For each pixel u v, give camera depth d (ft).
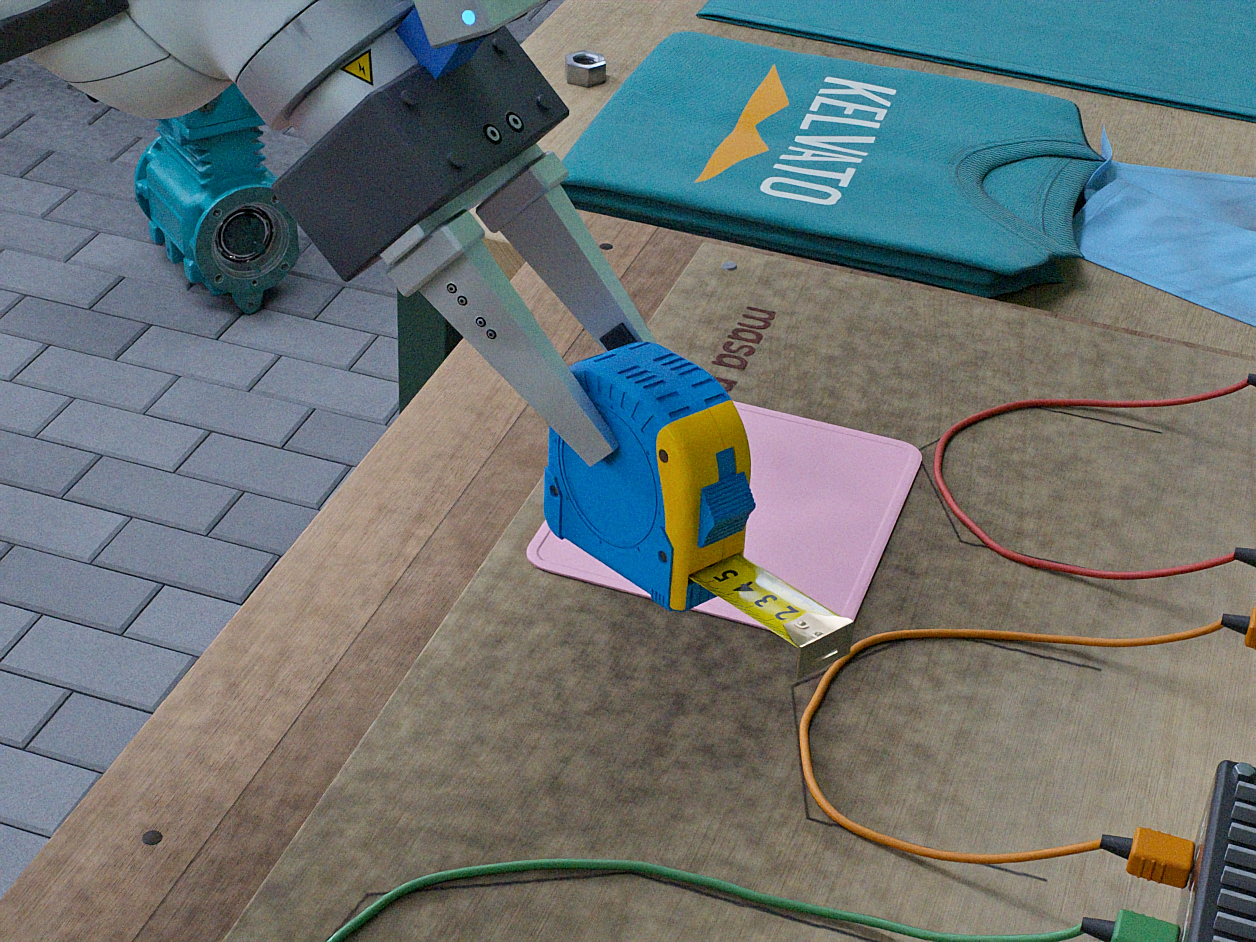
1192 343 4.046
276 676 3.114
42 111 10.994
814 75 5.013
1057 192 4.667
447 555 3.377
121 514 8.174
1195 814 2.914
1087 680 3.140
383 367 9.112
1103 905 2.763
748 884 2.762
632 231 4.304
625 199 4.511
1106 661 3.179
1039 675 3.144
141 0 2.274
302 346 9.223
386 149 2.221
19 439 8.529
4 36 2.250
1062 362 3.889
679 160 4.636
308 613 3.239
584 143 4.653
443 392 3.771
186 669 7.426
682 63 5.032
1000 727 3.043
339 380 9.012
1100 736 3.038
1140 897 2.778
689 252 4.243
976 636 3.203
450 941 2.655
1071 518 3.481
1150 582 3.347
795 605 2.312
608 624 3.192
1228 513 3.516
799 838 2.837
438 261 2.278
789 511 3.447
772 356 3.855
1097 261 4.559
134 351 9.120
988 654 3.178
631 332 2.460
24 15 2.240
